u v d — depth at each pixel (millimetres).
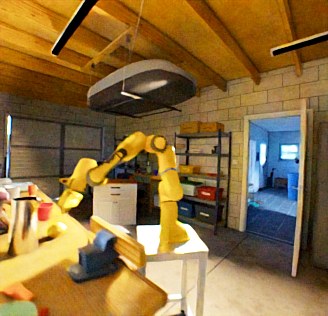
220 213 3111
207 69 2735
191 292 1582
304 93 2407
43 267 613
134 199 3194
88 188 4837
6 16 1698
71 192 874
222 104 3304
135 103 2158
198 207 3127
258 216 3787
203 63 2645
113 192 3098
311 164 2331
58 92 3798
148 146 1059
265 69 2707
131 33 1700
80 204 4259
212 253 2283
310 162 2340
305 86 2398
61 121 4687
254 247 2439
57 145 4630
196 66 2504
